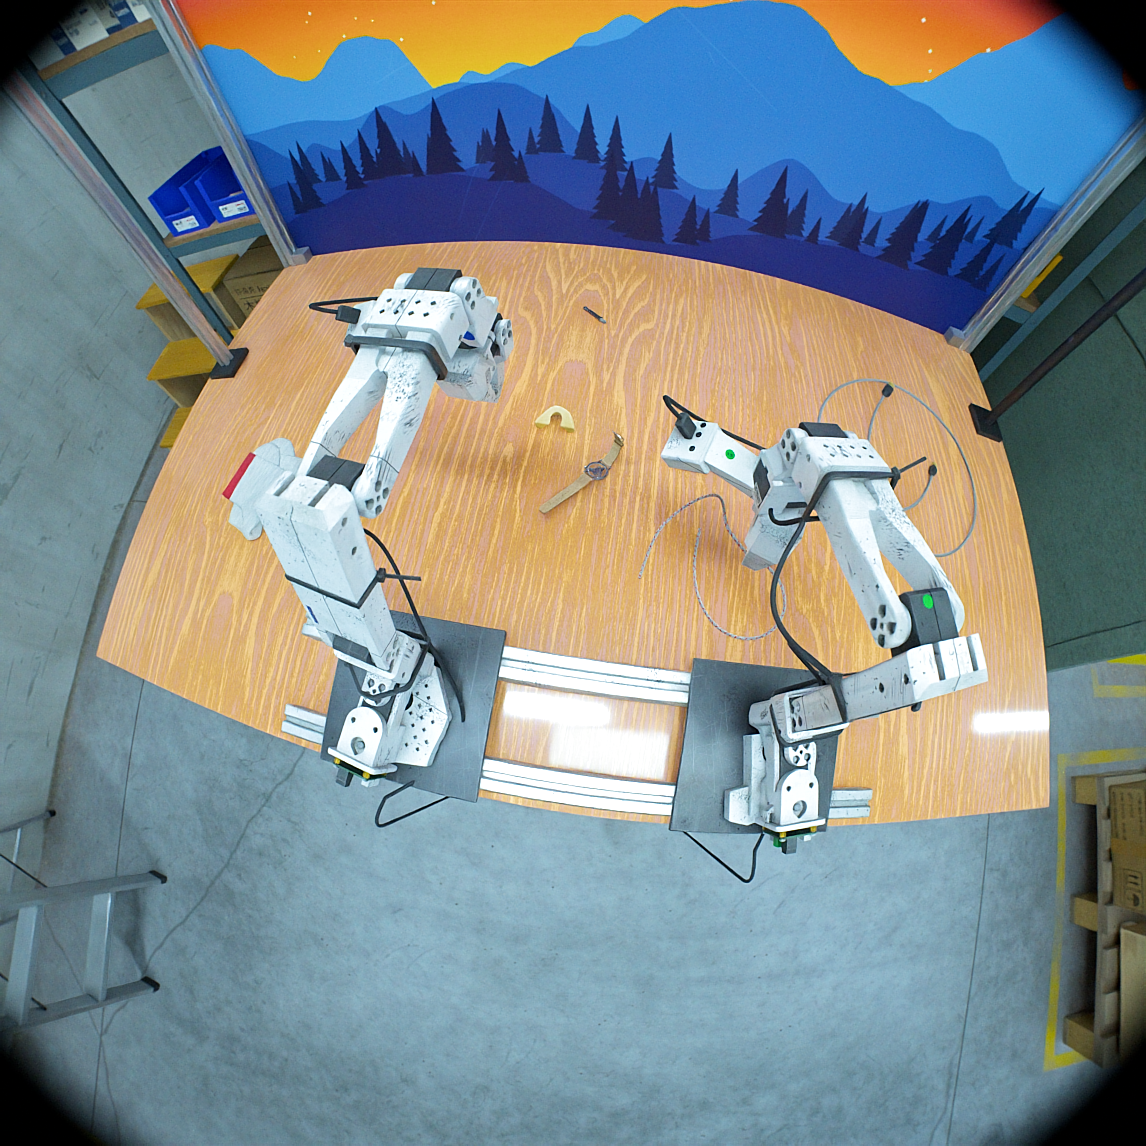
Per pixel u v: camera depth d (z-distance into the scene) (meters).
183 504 0.529
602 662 0.429
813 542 0.497
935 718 0.424
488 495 0.519
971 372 0.608
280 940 0.962
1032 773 0.388
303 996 0.901
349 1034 0.866
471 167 0.547
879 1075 0.771
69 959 0.846
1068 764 1.061
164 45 0.333
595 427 0.547
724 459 0.324
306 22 0.317
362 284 0.663
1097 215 0.498
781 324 0.617
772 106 0.387
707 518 0.507
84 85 0.351
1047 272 0.514
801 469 0.260
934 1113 0.698
